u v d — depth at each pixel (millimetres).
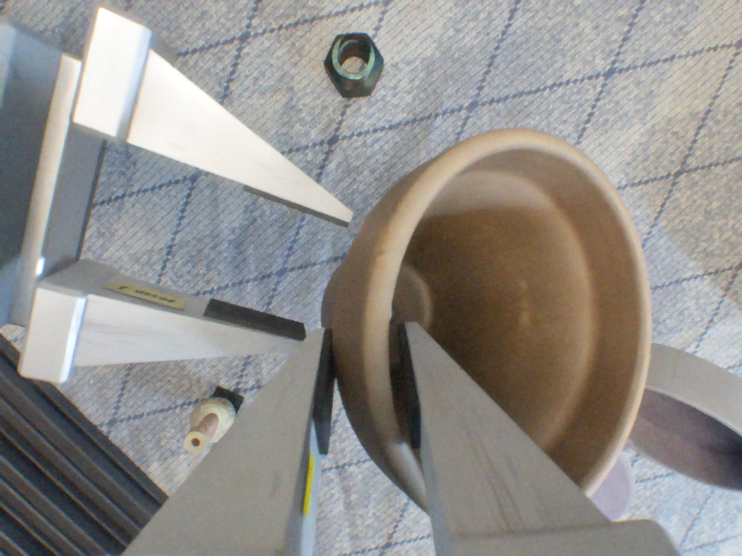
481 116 326
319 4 309
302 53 314
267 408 77
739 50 323
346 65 317
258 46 313
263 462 64
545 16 315
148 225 331
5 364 325
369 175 330
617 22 317
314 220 335
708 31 320
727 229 346
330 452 367
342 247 339
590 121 329
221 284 341
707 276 352
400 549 385
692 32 320
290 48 314
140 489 354
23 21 304
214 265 338
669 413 331
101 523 359
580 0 314
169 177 326
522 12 314
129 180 325
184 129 97
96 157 109
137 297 111
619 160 334
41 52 79
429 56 317
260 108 320
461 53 318
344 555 384
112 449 353
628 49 321
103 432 358
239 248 336
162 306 112
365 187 332
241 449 67
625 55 321
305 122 323
